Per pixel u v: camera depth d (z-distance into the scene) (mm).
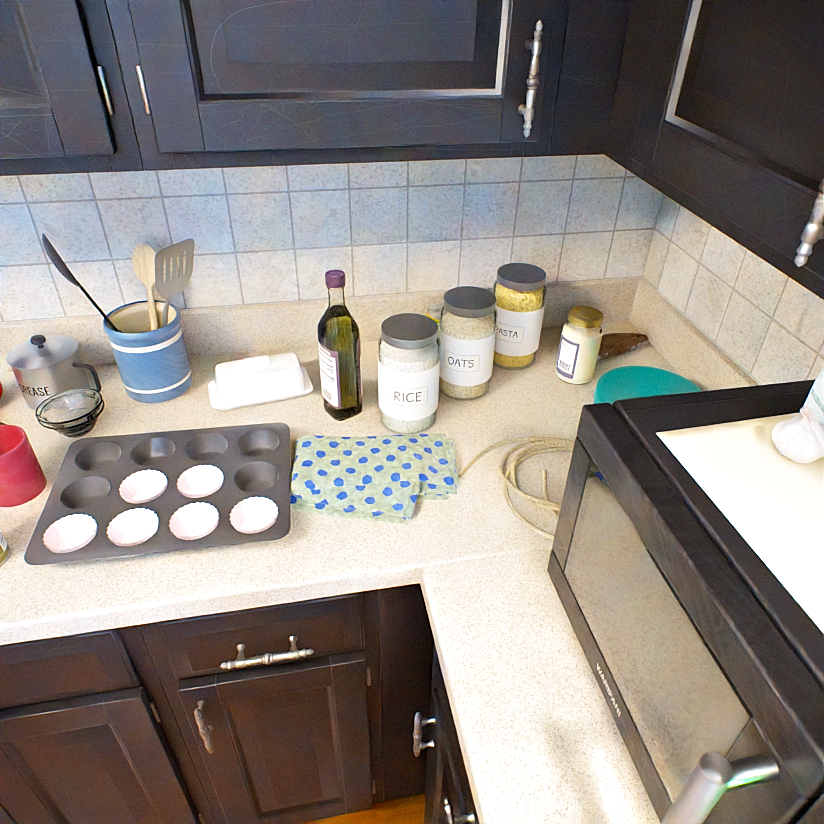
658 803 629
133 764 1085
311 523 961
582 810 655
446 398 1224
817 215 509
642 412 696
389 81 815
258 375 1171
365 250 1277
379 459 1031
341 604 945
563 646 805
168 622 901
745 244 666
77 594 852
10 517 958
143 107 790
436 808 1120
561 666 783
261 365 1186
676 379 1159
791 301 1015
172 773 1125
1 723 949
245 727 1095
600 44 849
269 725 1098
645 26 802
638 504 608
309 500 978
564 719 730
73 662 899
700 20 681
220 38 749
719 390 733
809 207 555
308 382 1238
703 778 435
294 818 1323
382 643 1051
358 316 1341
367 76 805
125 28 739
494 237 1316
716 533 558
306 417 1168
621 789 672
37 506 977
